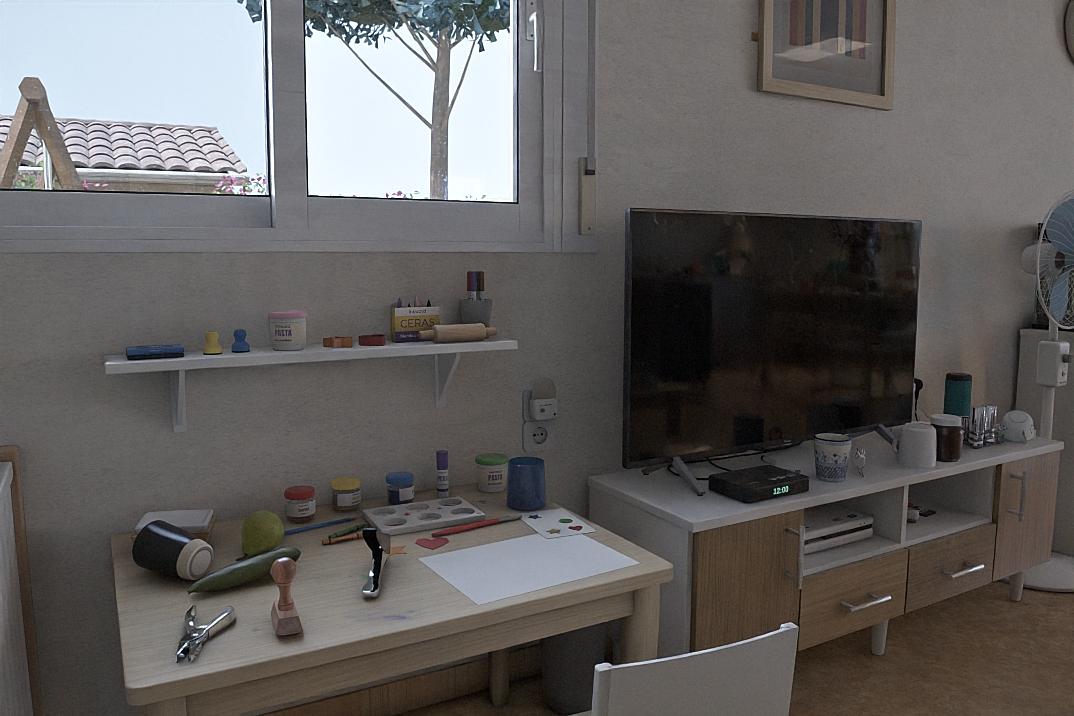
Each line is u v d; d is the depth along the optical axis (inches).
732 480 68.15
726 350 72.96
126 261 55.58
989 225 104.14
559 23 70.08
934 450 77.39
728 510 64.61
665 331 69.32
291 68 59.97
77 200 55.11
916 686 72.84
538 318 72.23
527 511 61.92
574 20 70.69
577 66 71.31
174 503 58.73
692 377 71.31
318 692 41.26
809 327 77.94
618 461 78.19
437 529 57.76
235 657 38.88
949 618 86.72
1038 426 107.25
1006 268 107.01
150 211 57.48
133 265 55.82
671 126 77.27
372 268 64.32
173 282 57.22
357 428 65.05
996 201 104.42
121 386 56.22
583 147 72.45
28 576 52.52
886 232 82.16
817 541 73.52
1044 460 86.15
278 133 60.02
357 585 47.77
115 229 54.89
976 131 100.88
